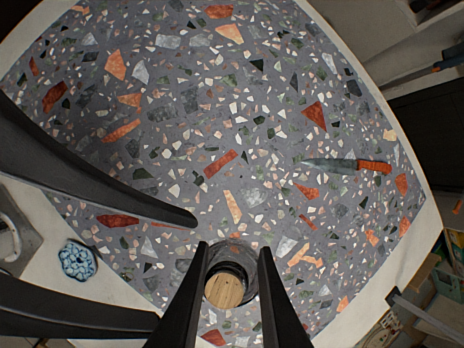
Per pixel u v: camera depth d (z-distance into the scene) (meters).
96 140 0.359
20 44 0.294
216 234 0.418
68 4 0.313
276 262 0.448
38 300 0.051
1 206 0.304
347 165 0.461
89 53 0.340
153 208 0.063
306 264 0.465
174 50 0.377
